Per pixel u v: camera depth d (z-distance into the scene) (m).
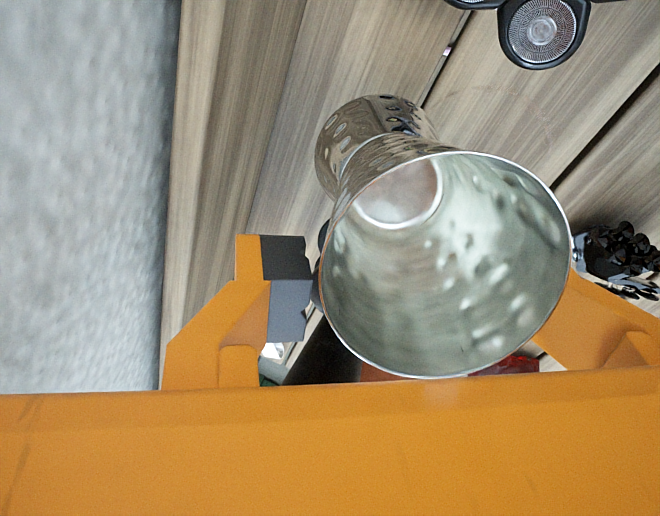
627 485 0.056
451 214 0.134
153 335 0.421
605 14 0.253
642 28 0.252
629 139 0.295
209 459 0.052
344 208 0.081
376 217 0.142
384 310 0.112
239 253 0.097
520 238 0.102
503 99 0.304
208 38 0.191
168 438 0.054
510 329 0.098
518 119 0.310
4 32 0.123
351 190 0.089
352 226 0.136
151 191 0.273
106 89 0.182
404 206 0.141
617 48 0.263
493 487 0.054
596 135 0.311
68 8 0.142
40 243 0.186
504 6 0.176
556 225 0.087
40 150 0.160
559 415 0.063
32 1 0.128
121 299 0.303
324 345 0.255
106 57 0.173
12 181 0.153
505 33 0.181
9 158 0.147
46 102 0.152
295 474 0.052
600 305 0.098
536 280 0.097
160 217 0.306
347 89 0.334
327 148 0.153
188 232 0.286
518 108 0.305
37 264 0.190
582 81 0.281
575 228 0.354
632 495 0.055
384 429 0.058
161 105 0.235
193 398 0.059
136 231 0.278
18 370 0.212
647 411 0.065
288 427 0.057
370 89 0.328
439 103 0.320
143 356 0.419
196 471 0.051
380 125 0.138
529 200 0.093
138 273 0.313
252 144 0.332
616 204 0.329
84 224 0.214
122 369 0.373
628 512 0.053
